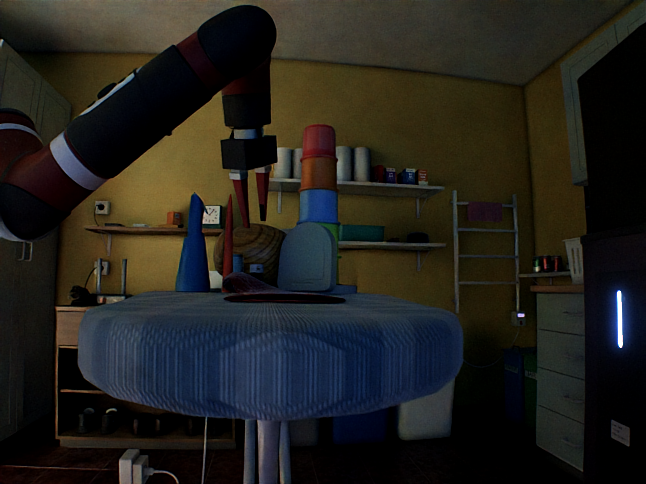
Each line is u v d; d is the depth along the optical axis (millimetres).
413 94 2810
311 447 2133
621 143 645
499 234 2800
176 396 113
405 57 2649
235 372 113
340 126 2709
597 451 662
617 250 640
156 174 2507
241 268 669
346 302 293
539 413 1855
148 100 480
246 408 113
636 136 607
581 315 1623
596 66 702
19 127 547
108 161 500
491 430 2343
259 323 121
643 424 558
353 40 2469
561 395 1713
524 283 2793
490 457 1949
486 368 2693
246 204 708
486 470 1803
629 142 624
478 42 2428
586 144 747
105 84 2512
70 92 2474
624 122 635
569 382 1669
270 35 515
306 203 810
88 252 2402
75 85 2483
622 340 618
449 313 184
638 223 589
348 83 2748
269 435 456
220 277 935
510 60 2610
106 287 2399
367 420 2195
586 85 737
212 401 113
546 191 2709
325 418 2502
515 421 2437
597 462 659
